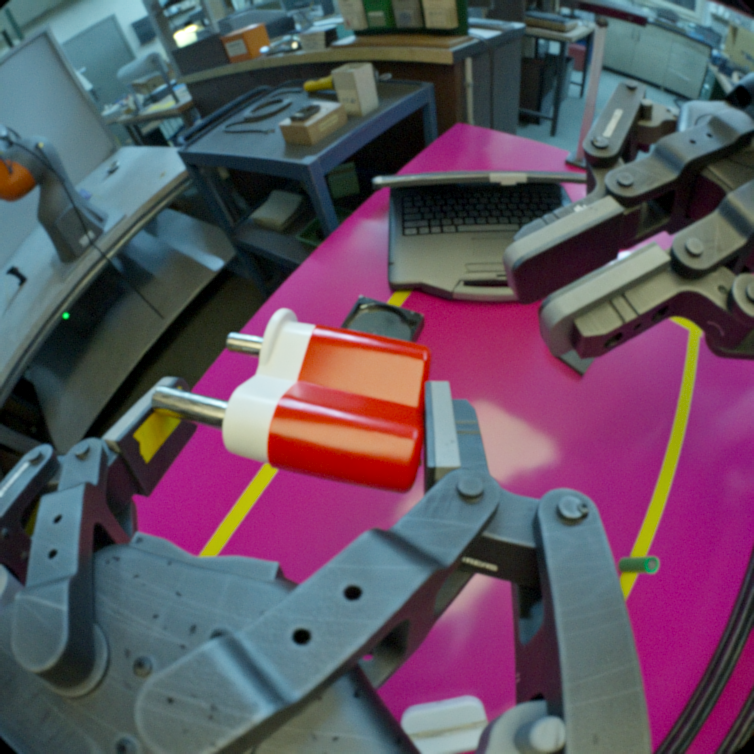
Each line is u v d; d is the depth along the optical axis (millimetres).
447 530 55
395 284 514
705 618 248
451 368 469
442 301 522
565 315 74
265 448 84
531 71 1755
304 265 606
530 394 433
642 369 418
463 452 79
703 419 365
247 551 396
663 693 218
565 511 54
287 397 88
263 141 707
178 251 1582
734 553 273
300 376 100
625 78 2686
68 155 1263
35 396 1679
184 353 1562
